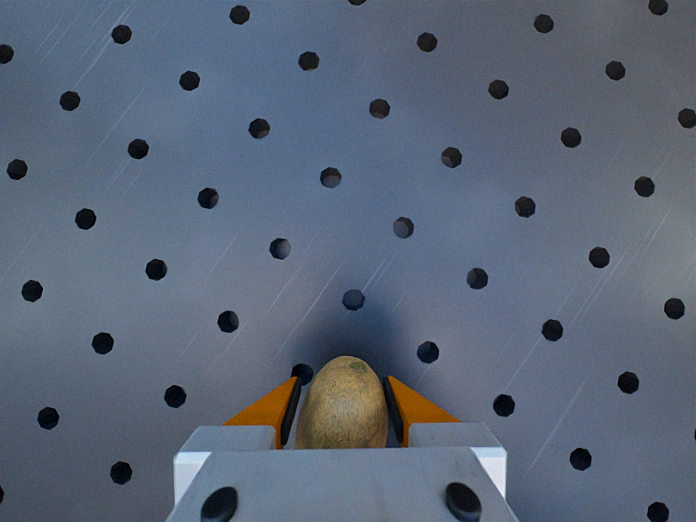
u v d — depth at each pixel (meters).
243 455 0.052
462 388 0.126
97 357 0.127
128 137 0.133
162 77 0.134
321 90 0.134
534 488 0.124
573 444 0.125
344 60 0.135
